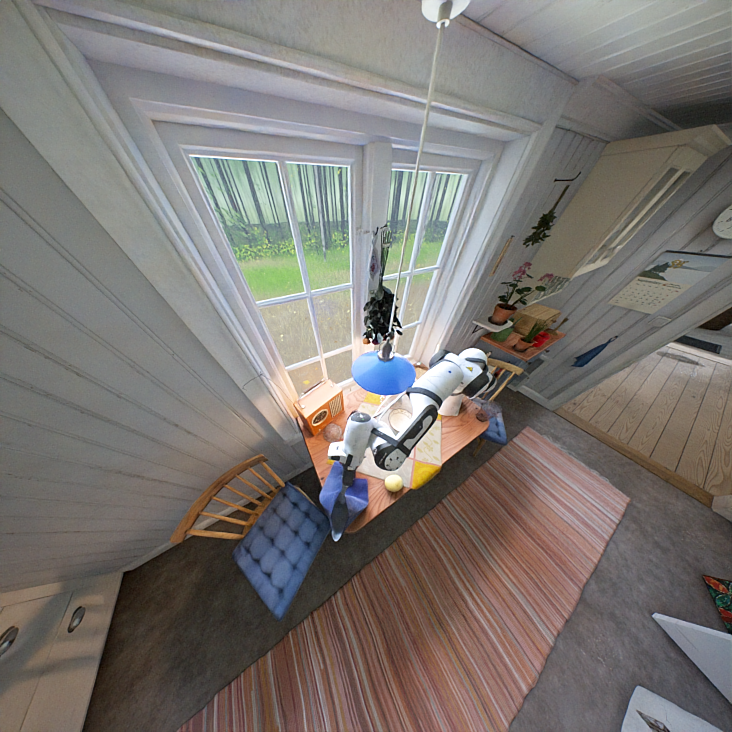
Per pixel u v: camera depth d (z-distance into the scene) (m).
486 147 0.611
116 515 0.759
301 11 0.260
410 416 1.005
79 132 0.238
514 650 0.900
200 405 0.617
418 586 1.055
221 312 0.454
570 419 1.844
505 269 1.058
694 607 0.989
